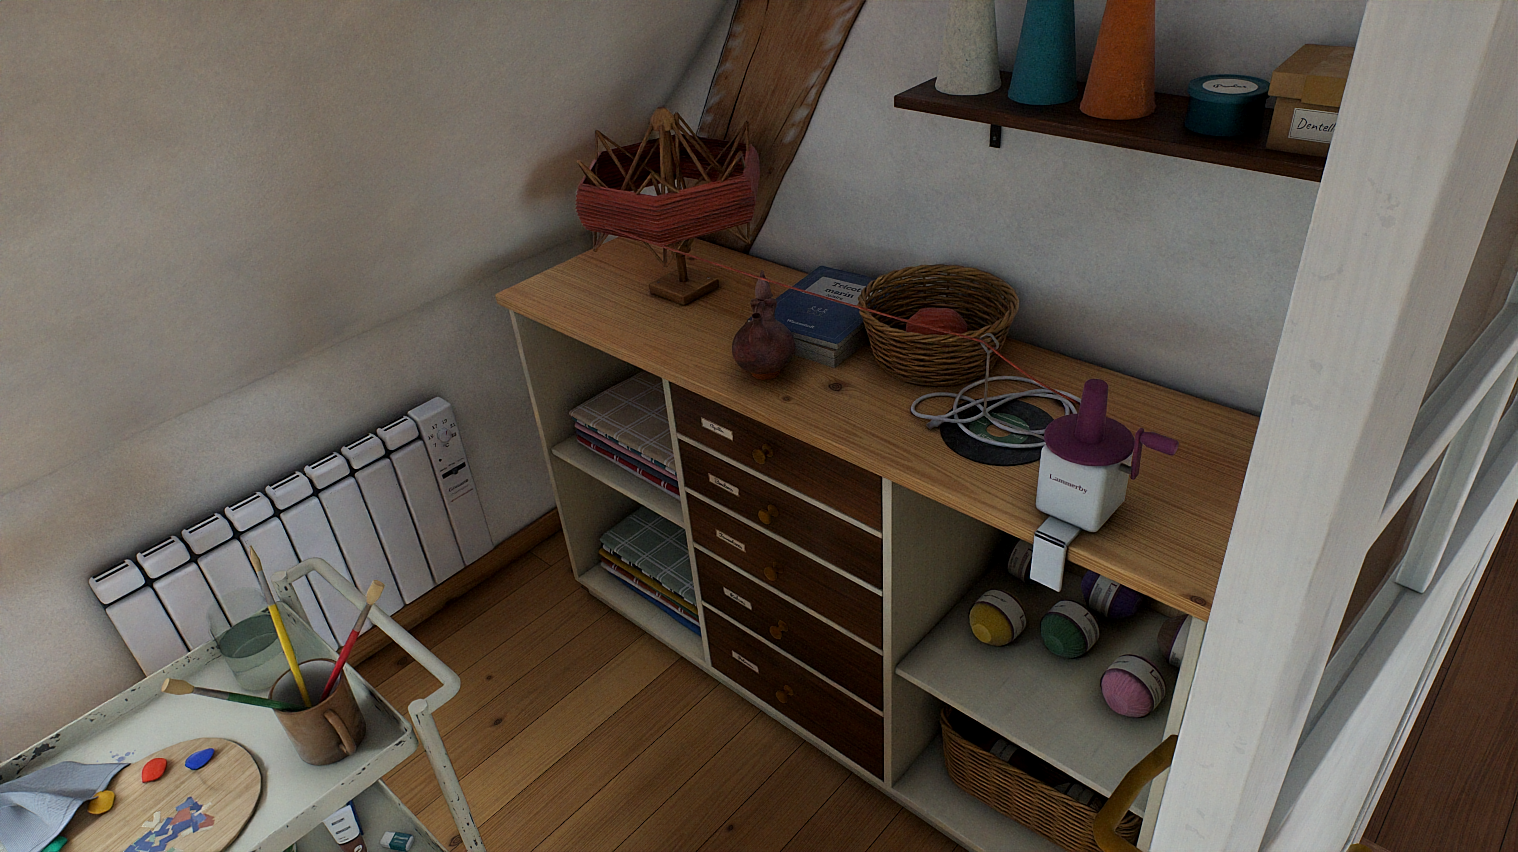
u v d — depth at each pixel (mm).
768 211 1985
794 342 1625
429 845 1408
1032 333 1688
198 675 1268
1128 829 1620
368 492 2130
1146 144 1214
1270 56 1242
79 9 925
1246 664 496
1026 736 1549
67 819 1075
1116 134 1234
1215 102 1173
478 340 2307
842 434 1498
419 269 1978
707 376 1668
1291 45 1220
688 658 2274
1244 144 1168
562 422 2203
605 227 1697
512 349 2390
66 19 926
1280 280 1363
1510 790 1859
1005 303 1623
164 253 1361
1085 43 1393
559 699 2214
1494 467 1050
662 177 1734
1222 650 503
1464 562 1041
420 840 1417
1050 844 1746
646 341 1784
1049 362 1623
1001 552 1882
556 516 2677
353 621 2214
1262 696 498
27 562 1745
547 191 2049
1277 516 446
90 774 1148
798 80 1768
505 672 2293
